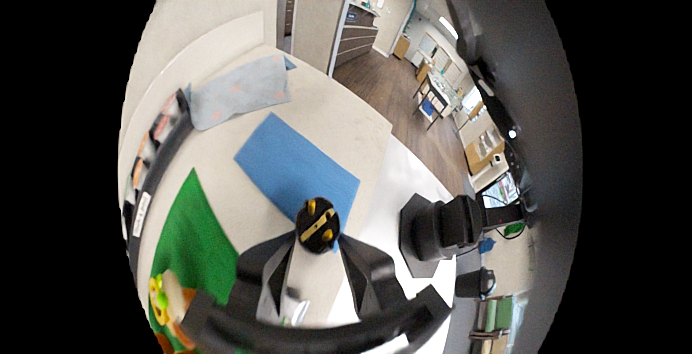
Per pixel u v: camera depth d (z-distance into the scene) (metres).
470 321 0.899
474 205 0.194
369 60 3.004
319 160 0.187
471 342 0.688
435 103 3.360
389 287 0.059
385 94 2.348
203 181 0.099
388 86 2.611
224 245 0.090
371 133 0.257
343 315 0.175
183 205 0.068
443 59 4.782
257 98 0.190
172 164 0.066
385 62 3.526
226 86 0.169
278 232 0.129
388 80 2.800
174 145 0.067
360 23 1.752
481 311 0.964
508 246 1.016
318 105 0.237
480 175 2.438
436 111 3.502
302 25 1.260
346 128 0.237
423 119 2.653
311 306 0.107
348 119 0.249
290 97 0.221
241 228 0.110
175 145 0.070
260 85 0.205
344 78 2.049
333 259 0.140
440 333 0.188
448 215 0.232
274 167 0.156
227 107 0.156
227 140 0.139
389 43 3.564
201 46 0.094
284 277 0.077
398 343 0.166
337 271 0.135
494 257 1.283
